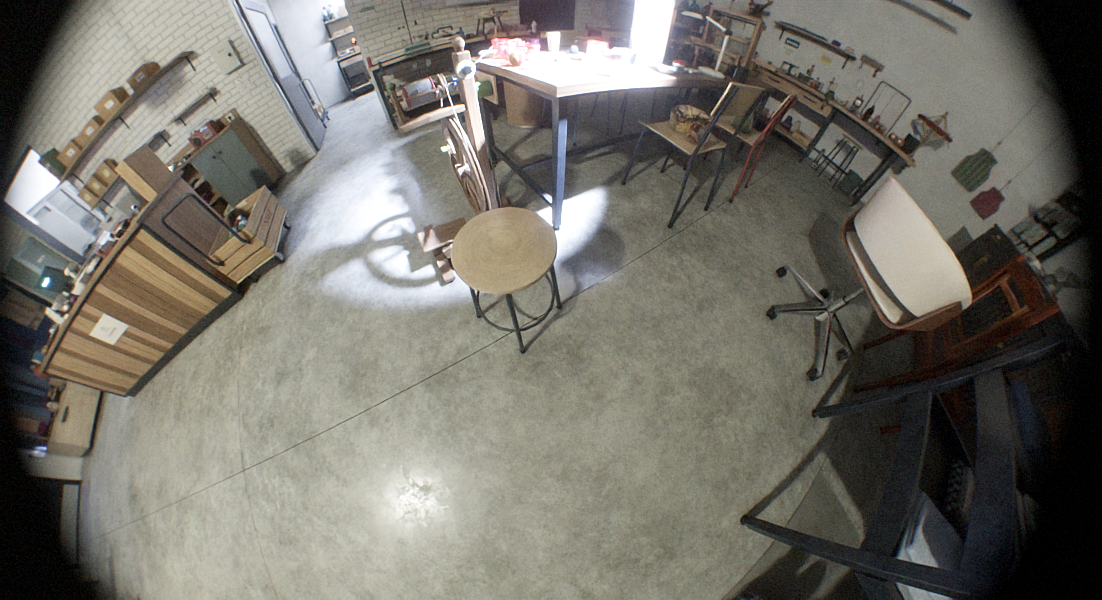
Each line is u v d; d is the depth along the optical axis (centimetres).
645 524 59.7
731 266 115.7
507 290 59.0
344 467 67.4
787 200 152.3
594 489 68.2
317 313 104.2
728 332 96.4
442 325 101.8
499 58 93.5
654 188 148.8
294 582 34.0
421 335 99.3
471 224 70.6
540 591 47.8
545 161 138.0
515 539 58.8
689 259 118.2
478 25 185.9
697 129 94.4
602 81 67.9
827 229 136.3
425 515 61.7
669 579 46.5
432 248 108.3
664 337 97.1
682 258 118.6
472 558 54.2
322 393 82.8
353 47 296.5
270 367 86.3
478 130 81.3
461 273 61.6
